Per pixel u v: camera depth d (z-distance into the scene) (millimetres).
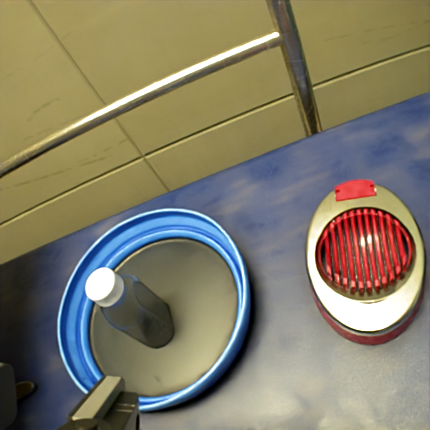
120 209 719
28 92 495
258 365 289
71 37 449
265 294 319
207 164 671
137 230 384
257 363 290
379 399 244
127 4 432
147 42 479
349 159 362
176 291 345
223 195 393
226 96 569
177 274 356
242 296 313
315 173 367
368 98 614
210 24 475
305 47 523
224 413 277
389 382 248
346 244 317
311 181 364
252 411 271
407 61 564
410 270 259
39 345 374
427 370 242
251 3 460
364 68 566
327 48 529
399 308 247
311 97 408
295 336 291
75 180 641
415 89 612
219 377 289
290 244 336
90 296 262
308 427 251
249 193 383
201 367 301
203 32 482
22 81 480
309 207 349
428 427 221
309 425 252
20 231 712
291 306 306
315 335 286
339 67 558
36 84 489
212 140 631
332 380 264
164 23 462
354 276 287
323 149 379
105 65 492
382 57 553
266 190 377
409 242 277
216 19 471
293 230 343
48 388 342
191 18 464
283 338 294
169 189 702
